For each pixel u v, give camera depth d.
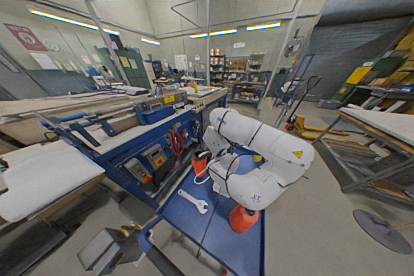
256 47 4.743
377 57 3.294
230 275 0.701
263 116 3.214
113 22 4.739
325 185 1.271
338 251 0.802
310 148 0.170
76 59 4.167
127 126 0.617
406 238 0.871
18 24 3.062
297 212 1.022
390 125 1.013
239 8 4.273
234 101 4.774
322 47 3.893
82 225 0.915
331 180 1.331
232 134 0.242
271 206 1.064
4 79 3.167
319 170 1.465
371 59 3.230
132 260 0.688
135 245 0.670
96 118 0.447
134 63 3.752
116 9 4.752
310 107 4.114
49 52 3.616
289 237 0.866
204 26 5.061
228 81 4.075
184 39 5.923
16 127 0.734
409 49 2.732
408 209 1.057
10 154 0.657
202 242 0.388
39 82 3.608
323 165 1.545
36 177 0.278
